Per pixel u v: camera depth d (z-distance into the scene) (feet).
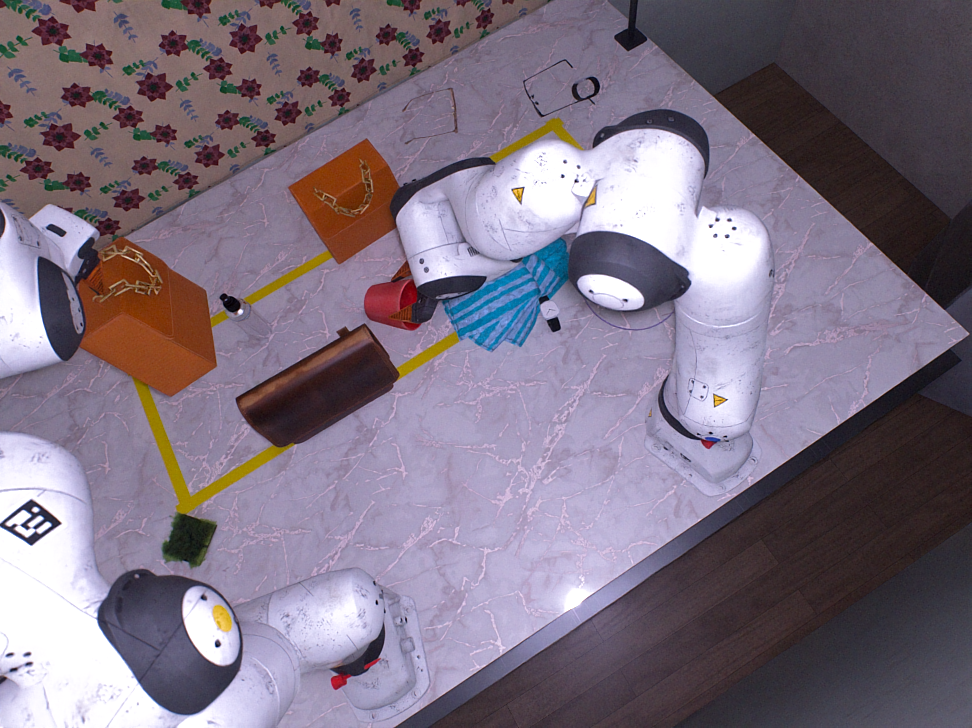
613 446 3.845
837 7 7.026
